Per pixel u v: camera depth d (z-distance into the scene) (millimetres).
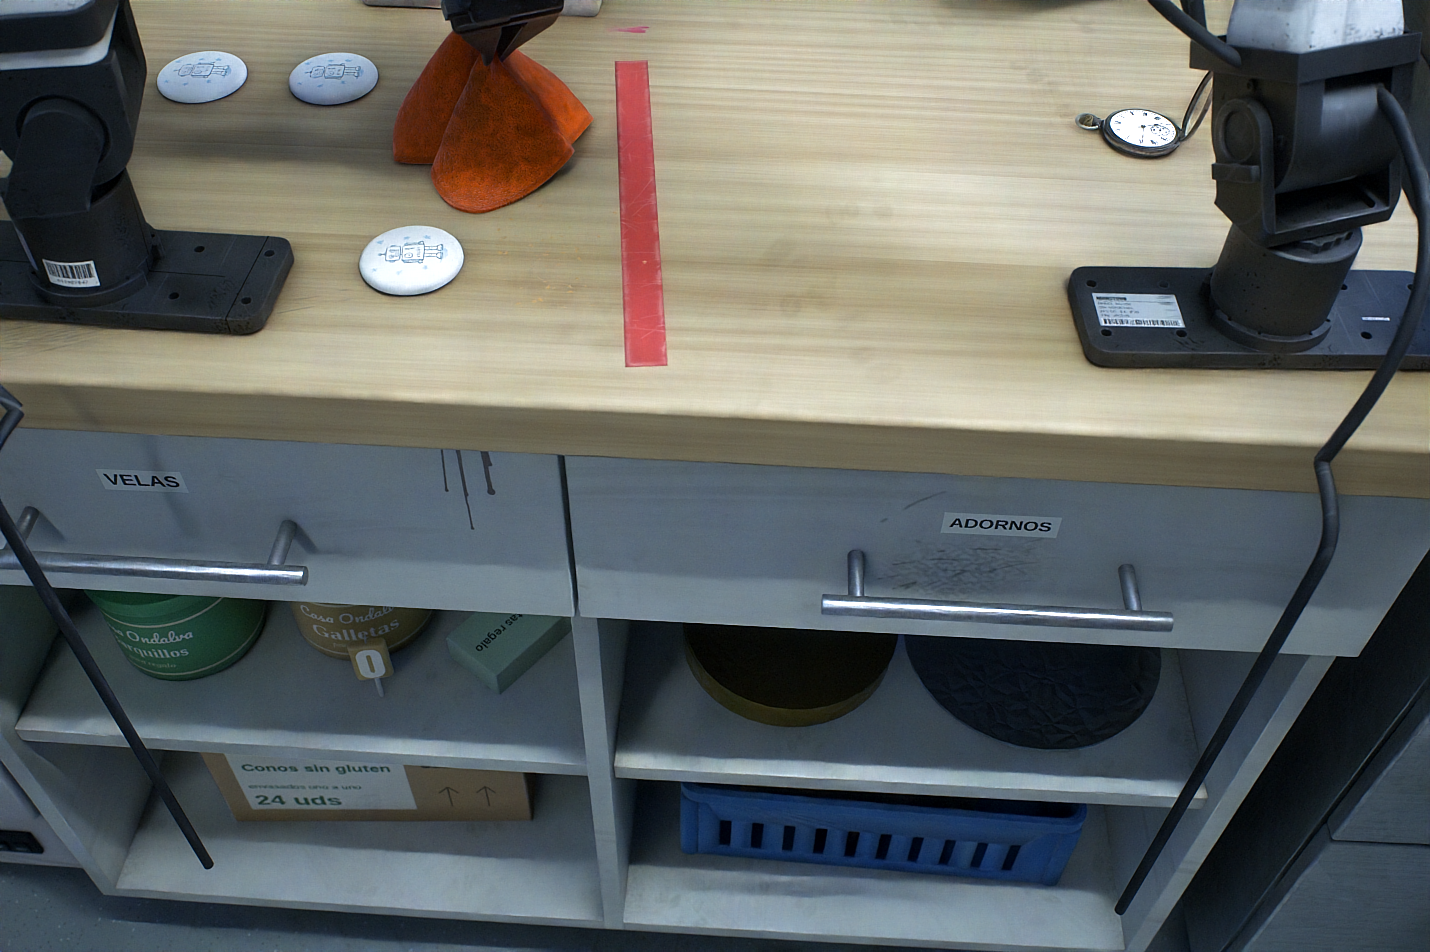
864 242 762
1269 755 966
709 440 685
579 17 927
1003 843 1221
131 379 680
